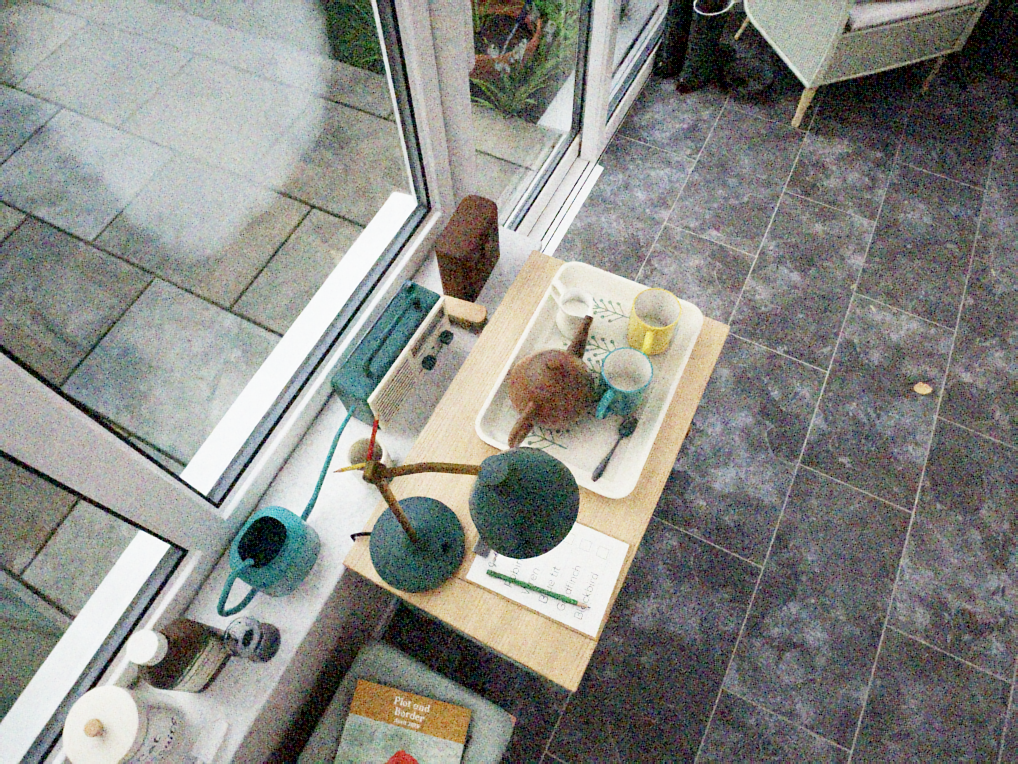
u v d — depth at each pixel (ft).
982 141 7.463
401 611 5.329
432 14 3.388
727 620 5.205
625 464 3.628
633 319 3.732
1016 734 4.735
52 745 3.037
